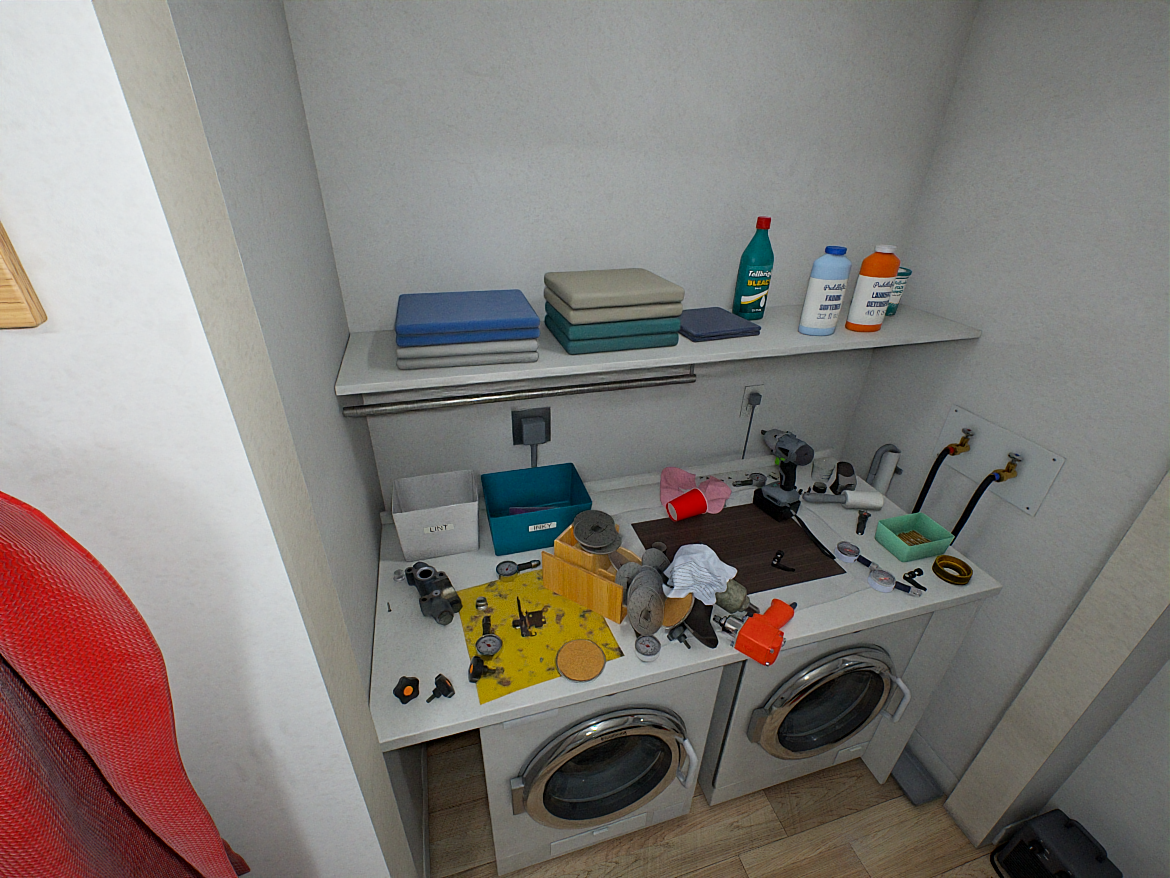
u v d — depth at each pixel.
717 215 1.427
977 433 1.485
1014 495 1.407
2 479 0.366
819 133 1.398
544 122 1.206
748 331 1.338
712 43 1.226
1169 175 1.051
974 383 1.483
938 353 1.578
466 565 1.308
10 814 0.357
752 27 1.233
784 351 1.285
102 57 0.282
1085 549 1.268
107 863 0.463
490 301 1.214
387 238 1.229
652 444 1.737
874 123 1.428
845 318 1.515
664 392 1.652
